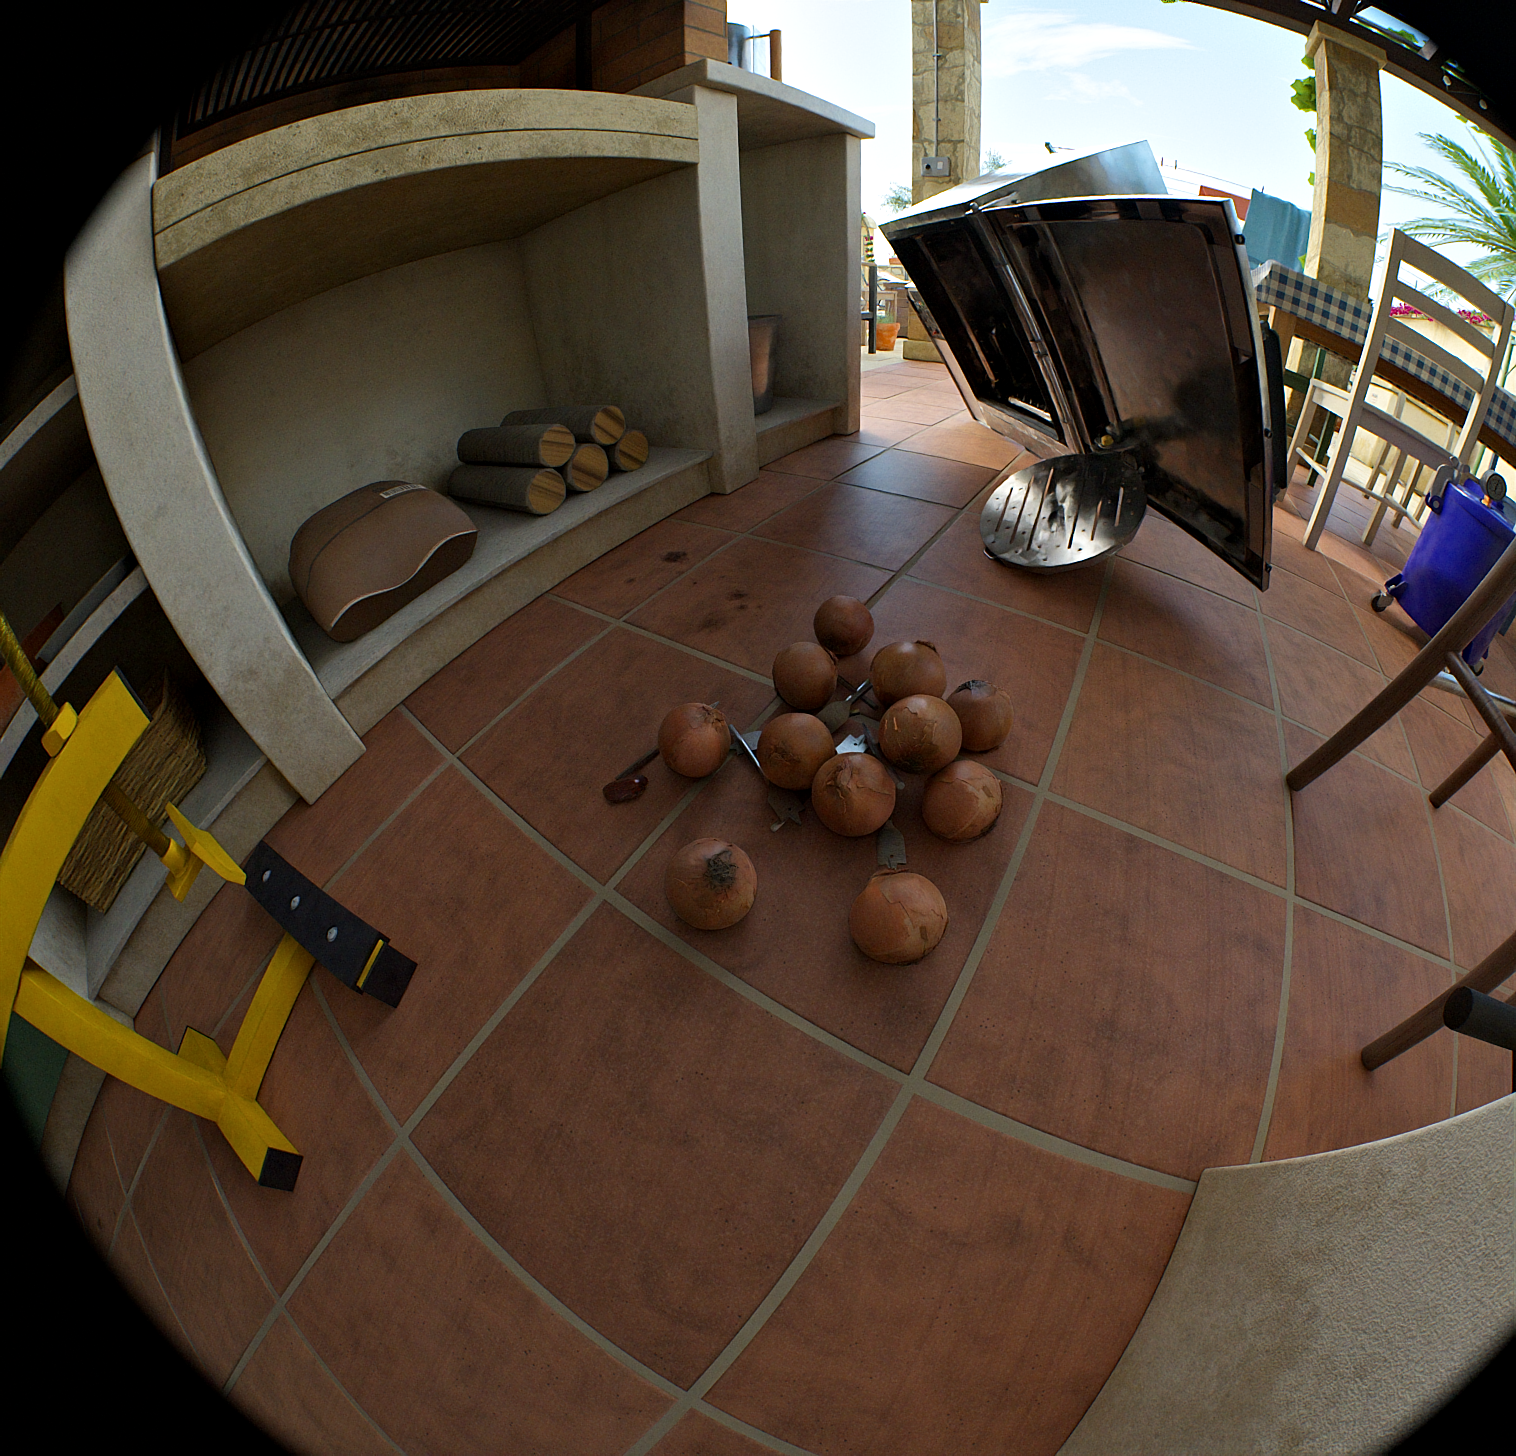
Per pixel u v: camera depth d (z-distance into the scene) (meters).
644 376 0.926
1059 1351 0.171
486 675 0.655
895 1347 0.189
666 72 0.402
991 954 0.400
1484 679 0.679
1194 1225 0.210
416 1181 0.233
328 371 0.578
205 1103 0.156
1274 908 0.399
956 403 1.732
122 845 0.242
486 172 0.331
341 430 0.674
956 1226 0.254
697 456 0.964
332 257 0.338
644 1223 0.250
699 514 0.987
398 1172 0.234
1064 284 0.627
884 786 0.445
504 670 0.661
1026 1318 0.196
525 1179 0.259
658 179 0.585
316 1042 0.291
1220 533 0.711
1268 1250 0.133
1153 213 0.337
